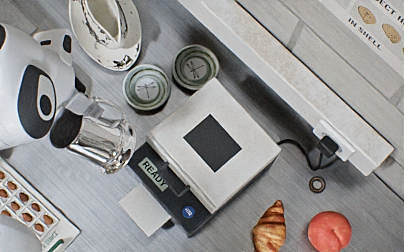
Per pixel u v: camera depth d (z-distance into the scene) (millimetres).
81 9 1956
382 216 1893
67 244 1845
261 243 1839
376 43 1426
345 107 1723
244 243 1868
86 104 1579
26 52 1418
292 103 1798
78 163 1891
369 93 1620
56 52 1516
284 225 1848
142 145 1819
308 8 1545
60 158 1892
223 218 1878
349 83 1655
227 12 1756
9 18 1884
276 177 1902
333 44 1580
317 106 1721
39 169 1885
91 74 1935
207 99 1788
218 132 1773
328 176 1907
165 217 1816
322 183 1895
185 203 1796
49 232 1849
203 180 1752
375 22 1375
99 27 1861
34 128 1395
